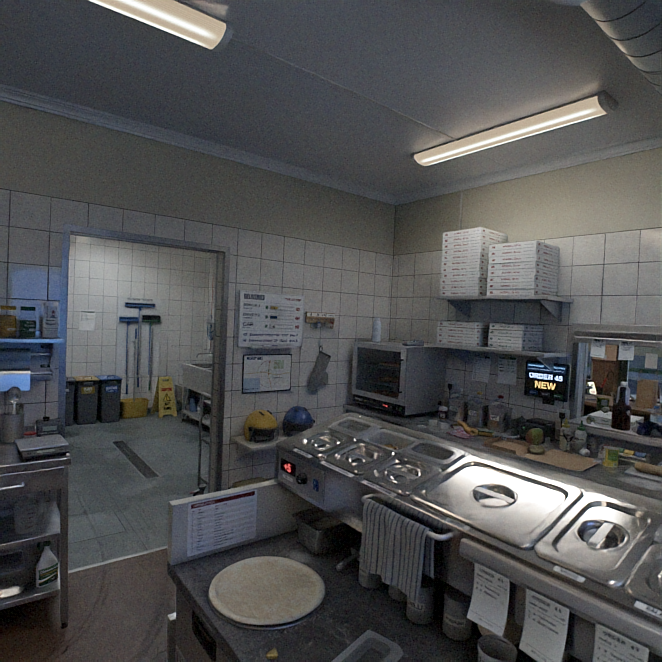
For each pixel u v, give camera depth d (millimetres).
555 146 2858
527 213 3251
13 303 2482
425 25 1748
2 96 2375
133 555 2978
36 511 2461
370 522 1125
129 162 2819
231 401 3349
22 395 2532
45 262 2566
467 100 2333
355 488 1248
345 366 4013
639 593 722
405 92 2286
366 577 1286
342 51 1954
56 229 2591
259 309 3424
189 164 3056
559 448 2821
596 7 1184
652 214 2626
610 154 2796
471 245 3204
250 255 3376
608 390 9355
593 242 2887
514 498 1048
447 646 1059
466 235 3236
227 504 1454
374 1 1627
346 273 3960
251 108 2548
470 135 2751
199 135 2973
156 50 1999
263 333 3457
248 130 2861
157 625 2316
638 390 4397
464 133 2746
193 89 2351
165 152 2952
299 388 3720
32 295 2536
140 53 2026
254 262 3400
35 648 2089
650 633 676
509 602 879
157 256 7174
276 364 3554
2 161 2412
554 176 3096
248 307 3366
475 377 3555
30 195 2500
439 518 1023
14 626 2225
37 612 2346
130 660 2062
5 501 2427
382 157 3233
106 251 6706
